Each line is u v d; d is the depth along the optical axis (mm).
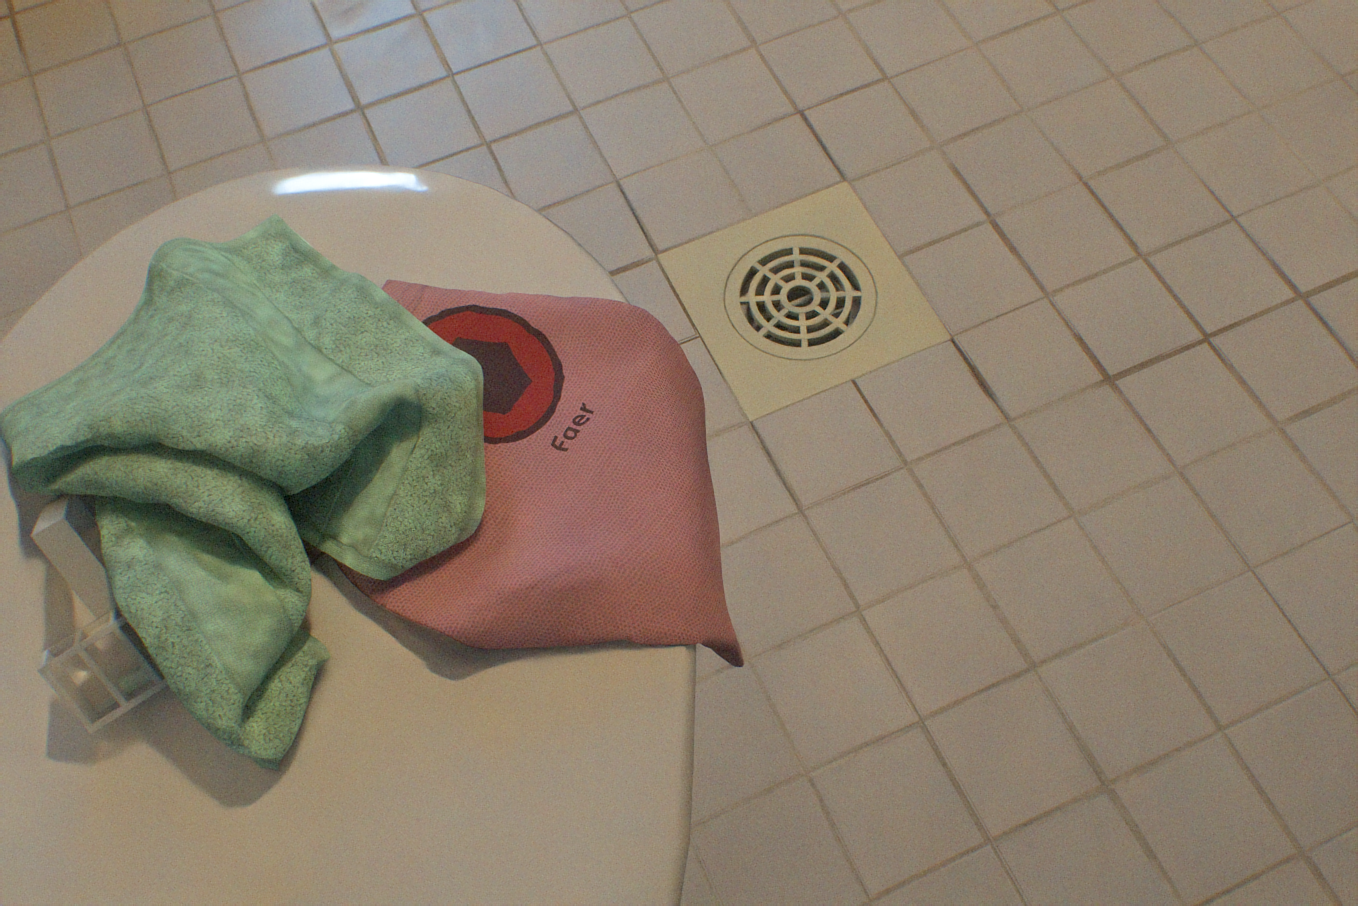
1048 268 1112
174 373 505
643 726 493
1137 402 1045
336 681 501
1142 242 1120
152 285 572
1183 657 941
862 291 1110
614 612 501
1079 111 1193
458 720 492
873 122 1199
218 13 1298
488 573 502
